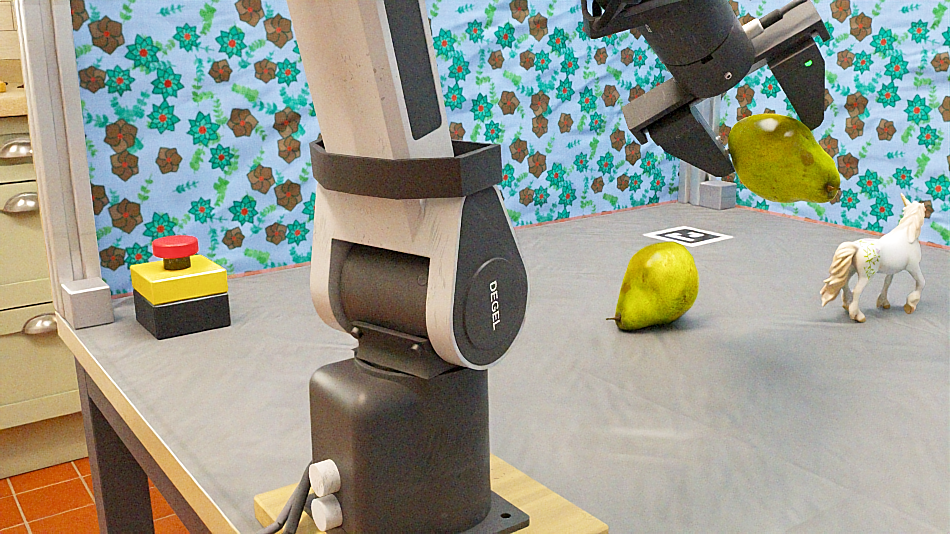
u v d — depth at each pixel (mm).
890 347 747
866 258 790
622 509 504
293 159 983
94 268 847
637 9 549
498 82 1120
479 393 440
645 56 1255
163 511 1999
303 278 970
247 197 962
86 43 836
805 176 652
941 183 1059
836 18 1135
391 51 365
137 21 858
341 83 380
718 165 693
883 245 800
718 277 958
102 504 889
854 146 1145
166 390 674
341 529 438
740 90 1277
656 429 603
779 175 662
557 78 1173
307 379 694
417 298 406
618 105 1246
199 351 755
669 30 573
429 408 425
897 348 745
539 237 1144
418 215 397
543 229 1187
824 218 1199
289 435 599
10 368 2047
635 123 654
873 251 790
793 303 868
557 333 791
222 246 958
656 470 547
